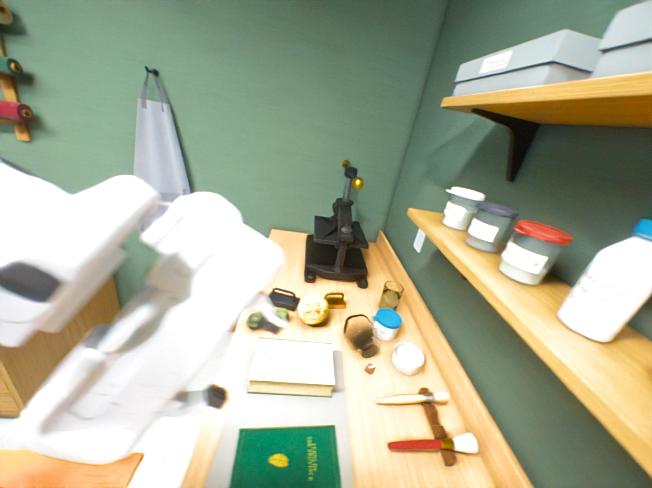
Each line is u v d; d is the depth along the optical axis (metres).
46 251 0.107
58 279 0.116
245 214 1.588
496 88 0.522
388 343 0.936
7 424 1.240
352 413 0.687
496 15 0.863
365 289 1.217
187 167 1.442
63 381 0.160
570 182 0.552
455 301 0.880
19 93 1.235
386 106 1.393
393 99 1.381
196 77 1.266
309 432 0.622
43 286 0.121
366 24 1.232
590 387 0.291
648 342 0.393
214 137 1.388
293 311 0.992
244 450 0.566
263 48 1.239
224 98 1.314
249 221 1.609
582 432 0.472
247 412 0.638
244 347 0.808
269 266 0.220
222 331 0.212
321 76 1.308
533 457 0.553
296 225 1.647
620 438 0.261
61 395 0.161
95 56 1.199
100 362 0.173
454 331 0.865
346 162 1.385
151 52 1.210
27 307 0.129
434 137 1.182
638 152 0.445
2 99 1.239
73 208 0.125
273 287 1.102
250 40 1.221
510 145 0.669
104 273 0.163
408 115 1.422
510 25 0.792
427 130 1.263
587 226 0.508
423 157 1.267
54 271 0.113
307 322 0.923
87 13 1.133
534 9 0.709
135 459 0.576
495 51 0.845
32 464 0.539
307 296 0.941
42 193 0.150
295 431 0.618
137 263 1.669
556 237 0.441
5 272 0.114
